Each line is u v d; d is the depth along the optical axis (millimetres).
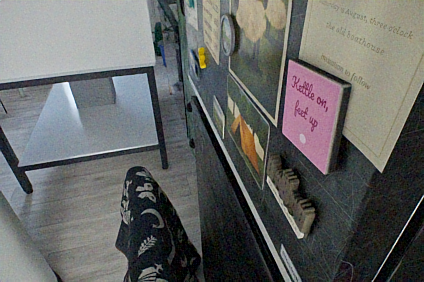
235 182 540
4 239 979
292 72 209
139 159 2084
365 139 160
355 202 178
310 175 226
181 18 1477
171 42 1970
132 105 2255
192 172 1958
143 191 920
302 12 199
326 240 219
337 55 171
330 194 203
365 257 213
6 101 2858
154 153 2136
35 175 1971
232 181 504
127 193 1005
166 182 1886
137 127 2000
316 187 220
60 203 1762
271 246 339
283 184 256
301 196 243
